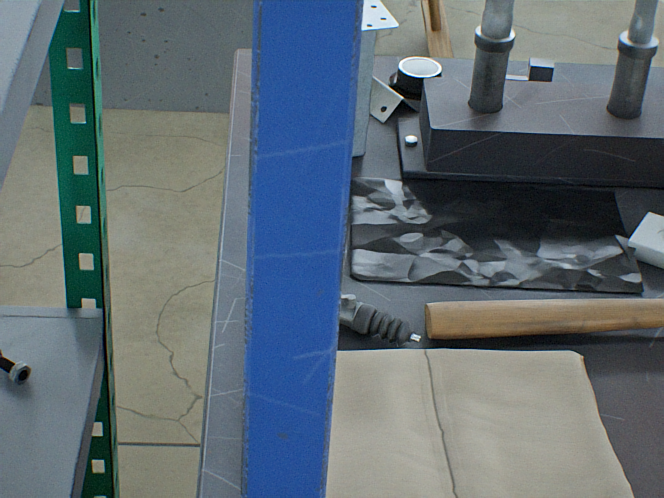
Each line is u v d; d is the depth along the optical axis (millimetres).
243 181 1127
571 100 1170
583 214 1113
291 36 494
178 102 2895
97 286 1208
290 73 502
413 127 1200
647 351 973
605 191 1143
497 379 923
